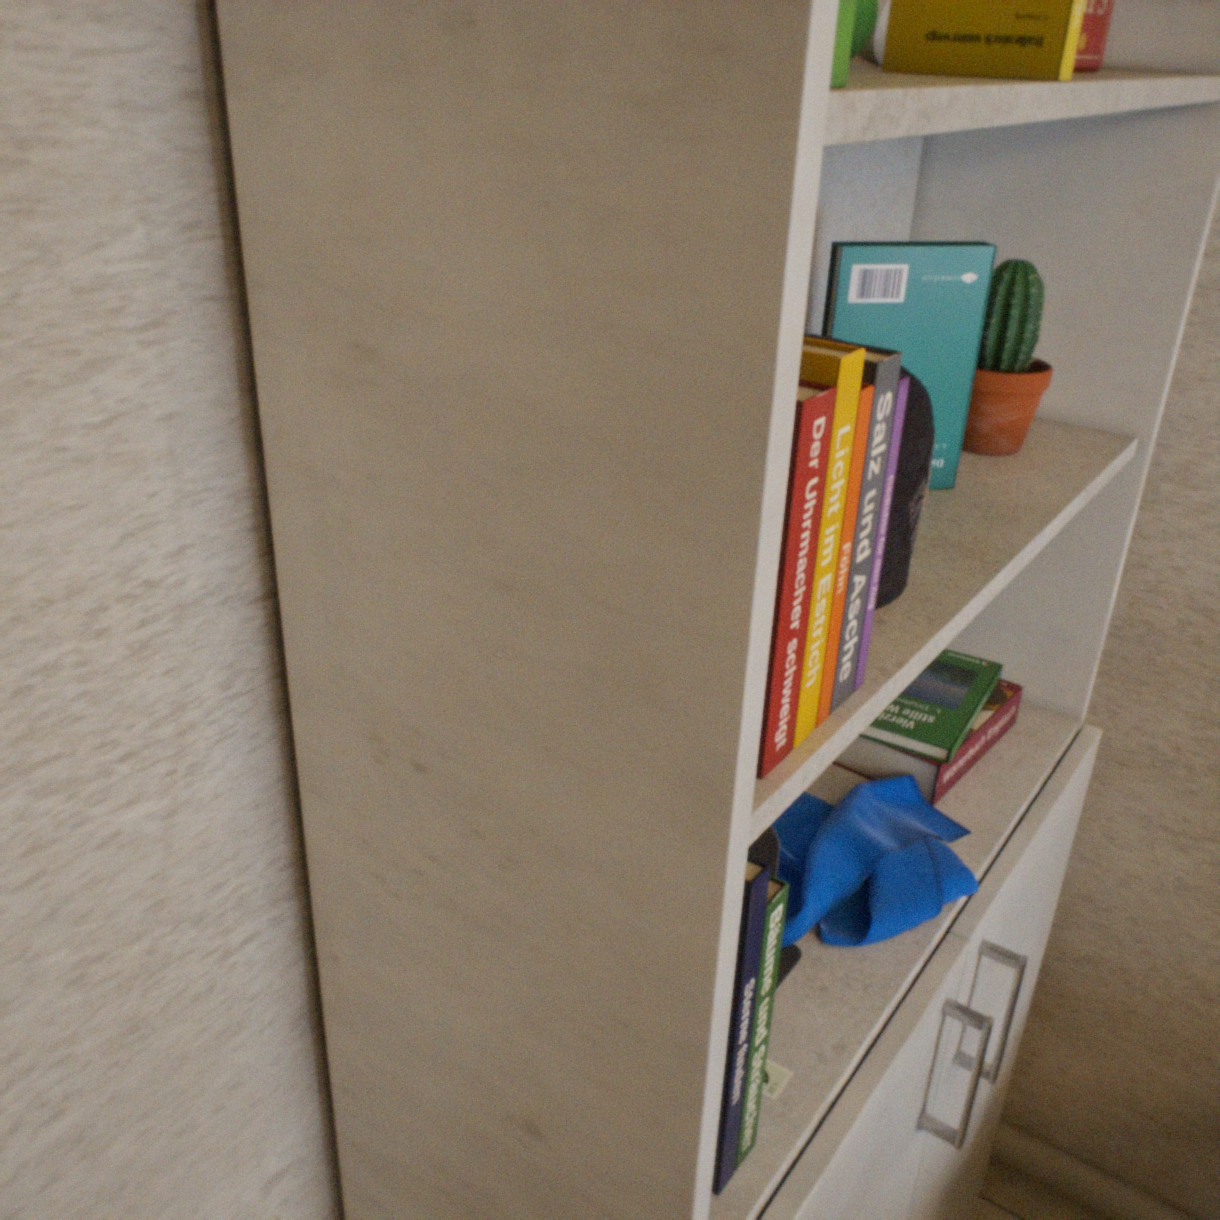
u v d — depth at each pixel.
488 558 0.514
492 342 0.469
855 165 0.996
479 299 0.465
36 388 0.490
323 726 0.636
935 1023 0.902
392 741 0.604
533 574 0.502
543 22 0.404
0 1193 0.597
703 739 0.478
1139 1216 1.557
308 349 0.535
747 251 0.390
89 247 0.492
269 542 0.620
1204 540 1.220
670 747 0.491
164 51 0.494
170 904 0.636
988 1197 1.607
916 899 0.922
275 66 0.484
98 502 0.530
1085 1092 1.552
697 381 0.419
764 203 0.380
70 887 0.578
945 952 0.912
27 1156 0.604
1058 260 1.067
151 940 0.632
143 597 0.564
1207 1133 1.466
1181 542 1.234
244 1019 0.713
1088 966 1.481
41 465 0.502
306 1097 0.787
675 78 0.383
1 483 0.490
